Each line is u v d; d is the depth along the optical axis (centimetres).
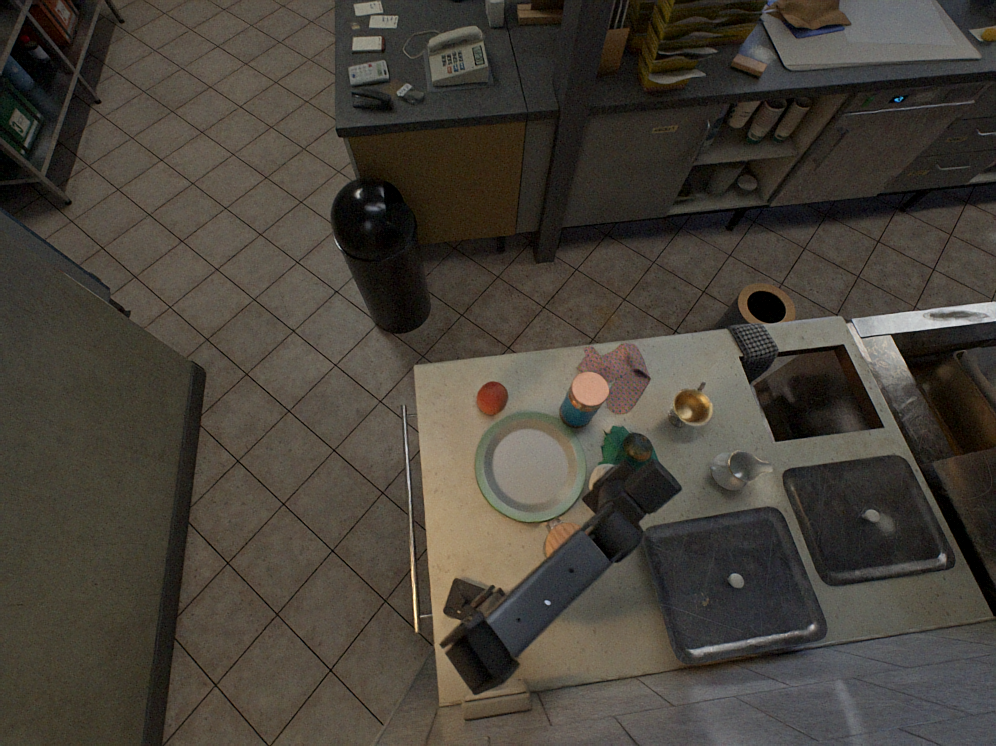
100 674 141.2
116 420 159.9
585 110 162.4
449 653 60.0
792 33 179.8
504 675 53.1
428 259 244.6
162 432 183.2
